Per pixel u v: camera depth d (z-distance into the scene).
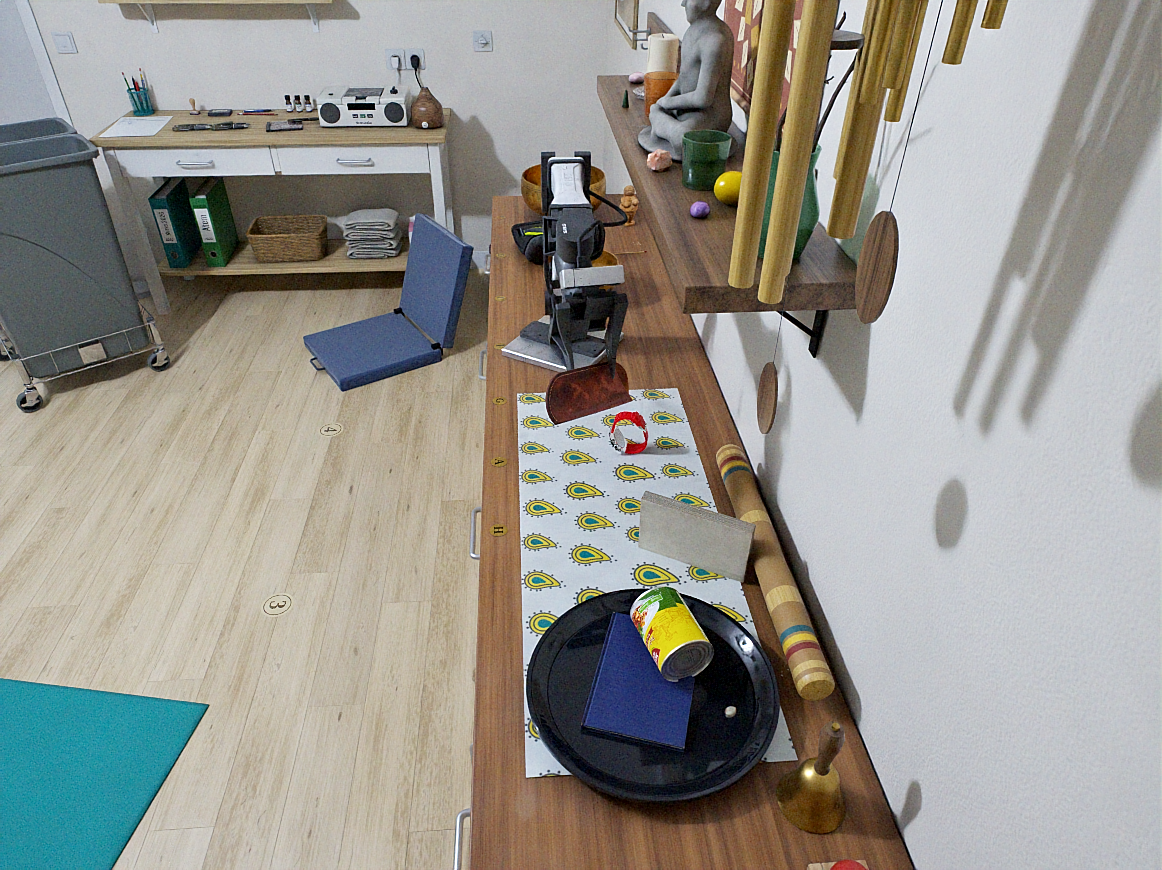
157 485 2.652
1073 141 0.592
